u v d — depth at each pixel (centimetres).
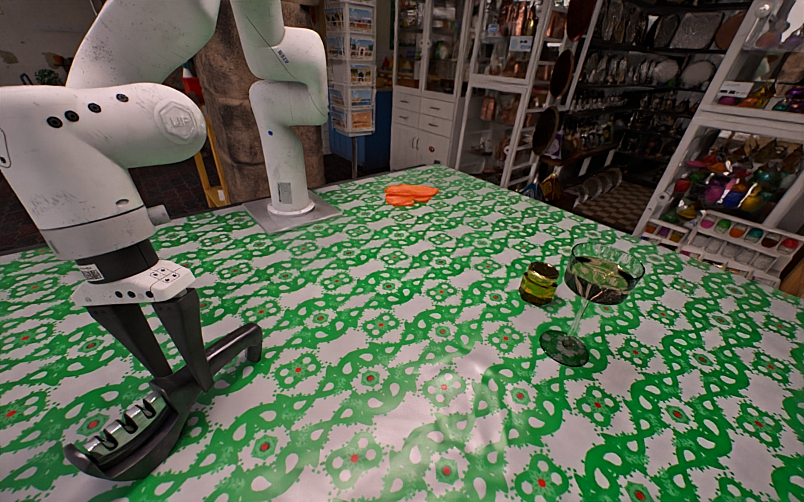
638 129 377.2
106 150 26.6
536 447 37.9
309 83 66.7
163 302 31.1
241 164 153.5
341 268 66.5
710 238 149.4
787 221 178.7
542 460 36.7
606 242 82.6
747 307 62.8
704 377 47.9
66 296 55.1
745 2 289.6
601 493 34.2
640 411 42.6
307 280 62.5
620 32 304.0
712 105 155.9
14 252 65.5
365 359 47.3
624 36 315.7
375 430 38.5
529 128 245.3
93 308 32.1
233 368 44.8
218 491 32.5
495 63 234.7
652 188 380.4
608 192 362.0
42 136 23.5
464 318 55.8
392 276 65.1
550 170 358.2
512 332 53.6
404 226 84.1
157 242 71.1
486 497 33.3
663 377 47.5
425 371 46.1
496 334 53.0
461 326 54.1
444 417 40.4
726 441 39.7
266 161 77.2
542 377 46.3
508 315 57.1
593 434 39.6
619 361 49.6
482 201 101.5
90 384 41.6
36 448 34.9
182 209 268.9
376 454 36.3
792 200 145.8
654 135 362.1
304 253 70.5
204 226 78.3
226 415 39.1
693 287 67.6
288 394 41.9
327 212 86.4
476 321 55.4
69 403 39.3
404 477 34.5
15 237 219.8
